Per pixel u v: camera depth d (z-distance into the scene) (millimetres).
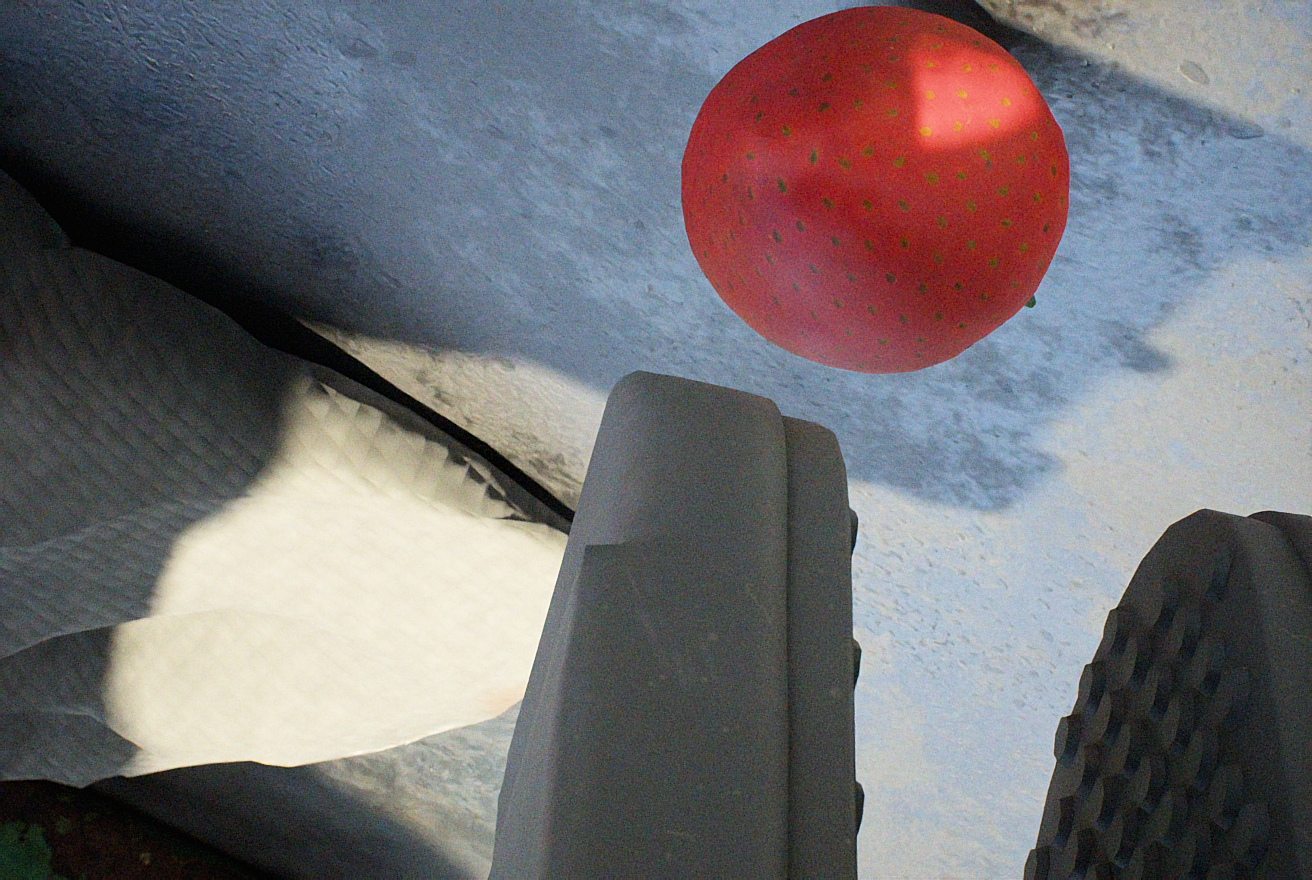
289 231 247
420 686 278
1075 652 246
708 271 177
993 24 182
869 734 278
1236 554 141
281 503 255
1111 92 182
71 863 406
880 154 164
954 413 223
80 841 408
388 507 255
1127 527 225
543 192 223
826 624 128
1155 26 175
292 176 239
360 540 260
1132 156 187
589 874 113
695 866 114
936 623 253
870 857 304
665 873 114
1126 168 188
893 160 164
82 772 295
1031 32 181
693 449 134
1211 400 206
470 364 252
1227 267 192
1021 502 229
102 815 411
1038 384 214
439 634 270
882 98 165
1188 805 140
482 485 260
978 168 168
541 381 249
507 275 237
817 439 139
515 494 262
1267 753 131
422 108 221
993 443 224
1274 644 134
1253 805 130
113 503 250
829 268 167
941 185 166
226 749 298
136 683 280
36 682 282
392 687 279
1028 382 215
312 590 266
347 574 264
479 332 247
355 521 258
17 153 258
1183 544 149
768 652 125
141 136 245
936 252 168
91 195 259
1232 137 180
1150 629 152
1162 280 196
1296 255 187
